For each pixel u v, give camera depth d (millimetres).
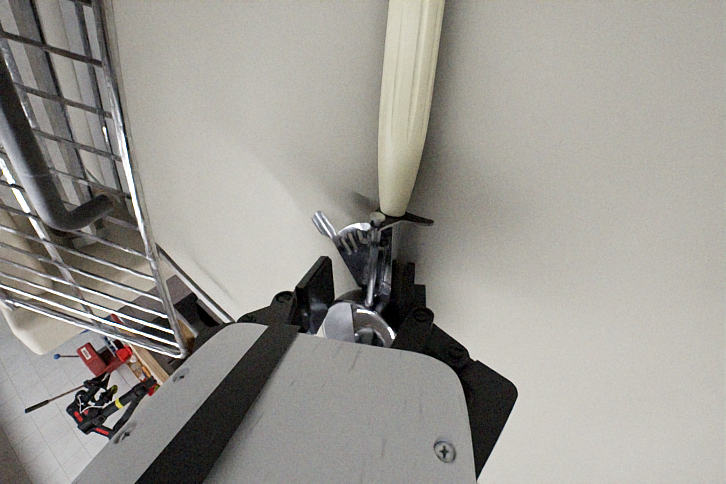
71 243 267
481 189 117
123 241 315
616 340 114
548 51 82
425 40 82
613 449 144
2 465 954
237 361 64
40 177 79
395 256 128
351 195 148
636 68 71
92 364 1381
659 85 70
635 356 113
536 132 97
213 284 277
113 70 85
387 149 104
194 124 181
